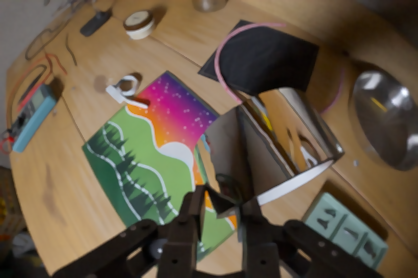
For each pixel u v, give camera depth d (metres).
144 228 0.082
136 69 0.303
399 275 0.114
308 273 0.060
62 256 0.200
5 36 0.595
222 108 0.250
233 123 0.103
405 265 0.117
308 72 0.251
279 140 0.088
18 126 0.275
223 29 0.310
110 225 0.212
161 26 0.341
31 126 0.279
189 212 0.097
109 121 0.269
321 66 0.253
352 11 0.183
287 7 0.273
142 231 0.079
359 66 0.241
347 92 0.230
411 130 0.170
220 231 0.192
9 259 1.015
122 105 0.278
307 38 0.278
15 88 0.391
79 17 0.454
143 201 0.217
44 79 0.350
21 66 0.437
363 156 0.193
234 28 0.306
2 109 0.811
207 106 0.252
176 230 0.081
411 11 0.110
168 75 0.283
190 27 0.325
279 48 0.275
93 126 0.274
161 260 0.058
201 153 0.121
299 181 0.152
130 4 0.410
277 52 0.272
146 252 0.081
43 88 0.303
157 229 0.084
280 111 0.096
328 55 0.259
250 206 0.099
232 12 0.328
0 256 0.910
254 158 0.090
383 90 0.204
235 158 0.097
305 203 0.189
